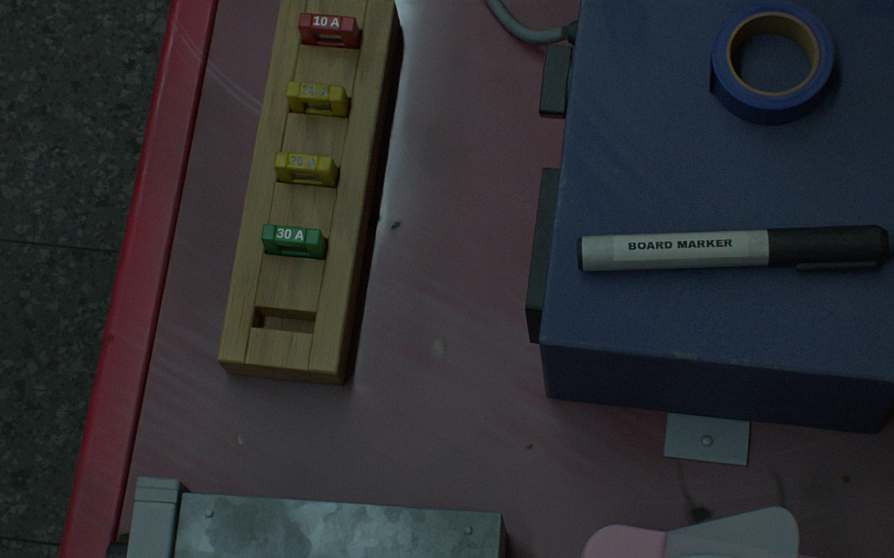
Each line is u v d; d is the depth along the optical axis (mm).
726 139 822
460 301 908
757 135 821
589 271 808
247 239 901
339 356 879
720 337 793
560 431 883
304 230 882
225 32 966
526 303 821
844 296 794
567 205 818
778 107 804
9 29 1941
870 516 858
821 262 789
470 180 928
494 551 817
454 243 918
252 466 891
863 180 810
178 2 975
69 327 1829
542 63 945
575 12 953
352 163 909
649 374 821
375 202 929
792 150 817
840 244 784
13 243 1863
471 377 895
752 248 788
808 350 788
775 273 800
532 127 934
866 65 827
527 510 872
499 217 921
